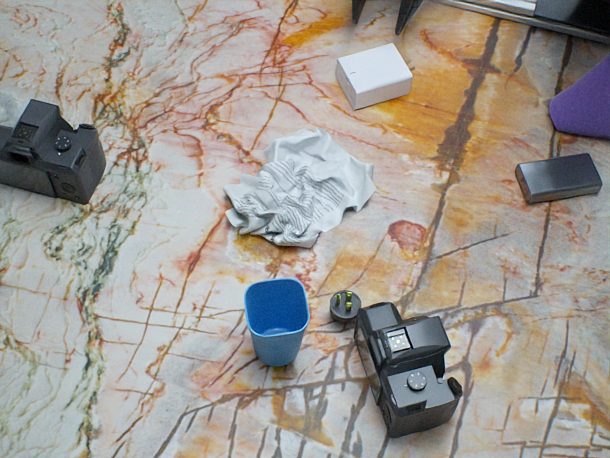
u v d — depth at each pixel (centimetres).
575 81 120.1
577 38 124.4
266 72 119.7
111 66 119.6
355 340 98.2
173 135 113.7
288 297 94.3
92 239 105.2
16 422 93.2
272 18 125.0
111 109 115.7
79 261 103.6
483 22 125.6
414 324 90.0
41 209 107.3
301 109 116.4
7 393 94.9
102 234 105.6
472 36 124.1
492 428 94.1
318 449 92.4
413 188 110.2
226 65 120.2
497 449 92.9
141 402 94.7
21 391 95.0
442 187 110.4
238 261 104.1
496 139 114.6
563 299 102.5
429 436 93.5
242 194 107.4
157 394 95.2
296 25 124.4
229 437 92.9
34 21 123.6
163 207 107.8
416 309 101.3
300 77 119.4
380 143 113.8
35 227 105.9
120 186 109.3
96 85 117.8
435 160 112.6
